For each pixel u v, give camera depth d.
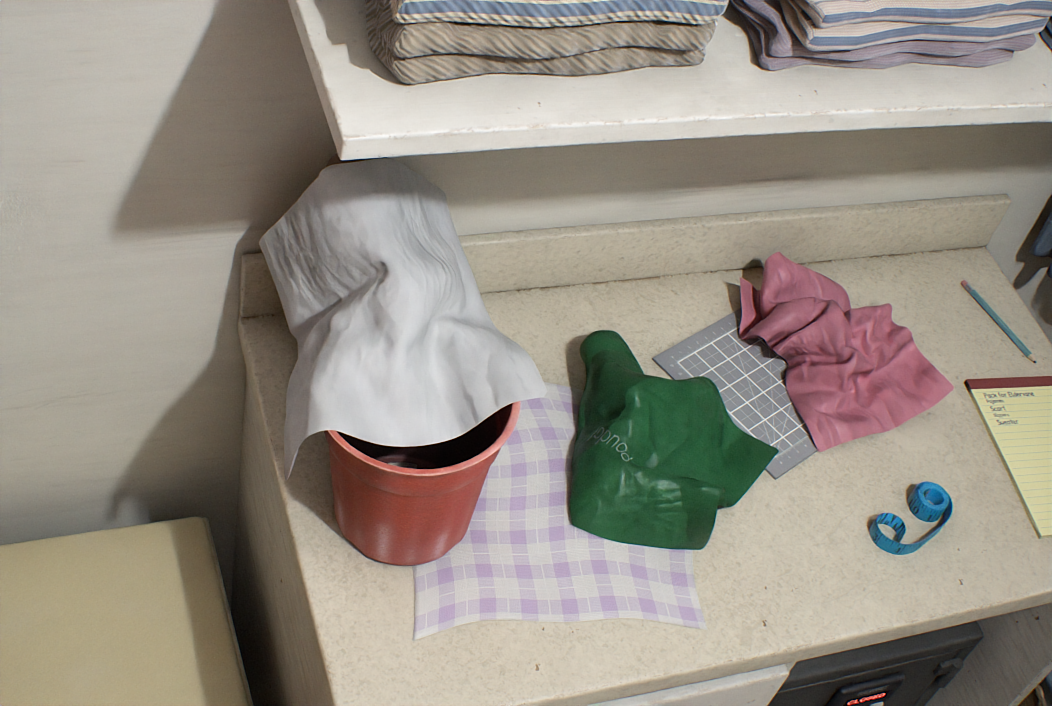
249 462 1.476
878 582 1.253
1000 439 1.387
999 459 1.376
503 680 1.134
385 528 1.142
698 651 1.178
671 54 0.956
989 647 1.616
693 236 1.439
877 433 1.375
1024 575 1.282
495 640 1.158
